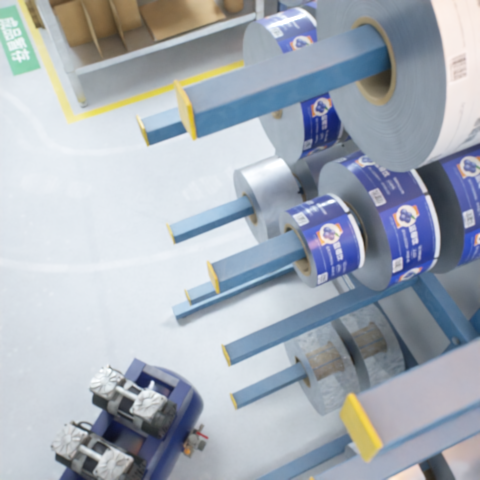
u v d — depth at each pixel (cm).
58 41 217.5
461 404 36.1
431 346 144.1
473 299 117.1
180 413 148.5
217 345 188.1
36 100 250.3
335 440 166.6
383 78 61.8
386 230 77.0
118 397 136.6
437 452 67.1
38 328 193.5
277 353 186.1
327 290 197.6
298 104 92.4
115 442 145.2
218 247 208.1
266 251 81.7
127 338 190.5
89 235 212.6
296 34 92.0
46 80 256.7
